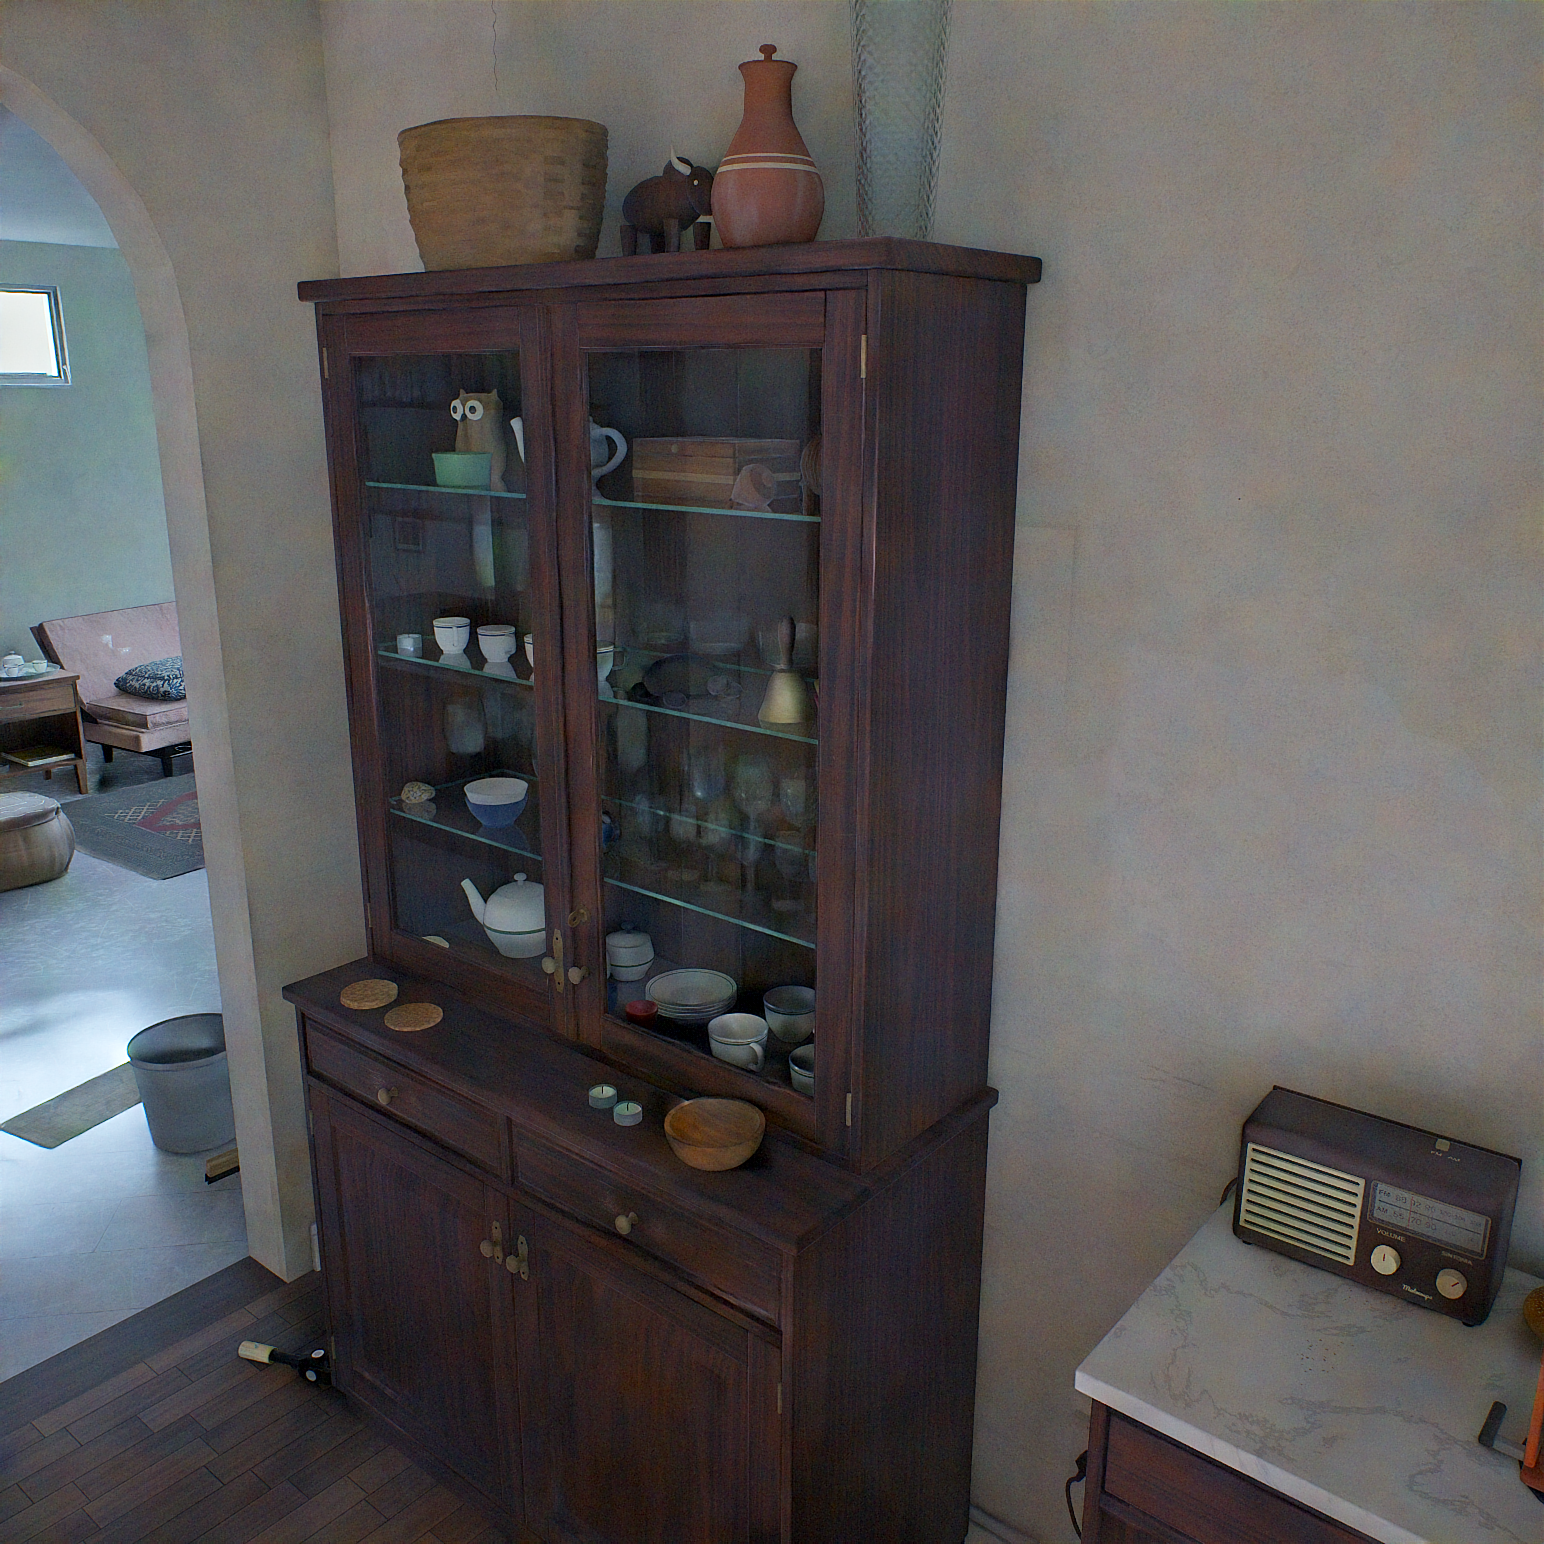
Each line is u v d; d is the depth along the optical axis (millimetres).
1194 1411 1330
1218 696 1654
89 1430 2481
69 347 6997
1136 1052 1827
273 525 2566
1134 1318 1462
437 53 2292
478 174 1877
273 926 2713
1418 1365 1393
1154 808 1738
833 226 1866
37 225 6071
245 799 2618
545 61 2141
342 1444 2450
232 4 2341
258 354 2485
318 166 2512
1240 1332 1441
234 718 2572
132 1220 3103
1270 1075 1711
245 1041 2786
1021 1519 2127
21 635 7058
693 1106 1813
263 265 2464
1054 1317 2006
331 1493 2342
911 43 1737
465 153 1874
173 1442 2453
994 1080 1987
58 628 6581
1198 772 1690
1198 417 1601
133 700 6497
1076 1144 1919
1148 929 1778
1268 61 1474
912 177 1774
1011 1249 2031
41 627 6548
